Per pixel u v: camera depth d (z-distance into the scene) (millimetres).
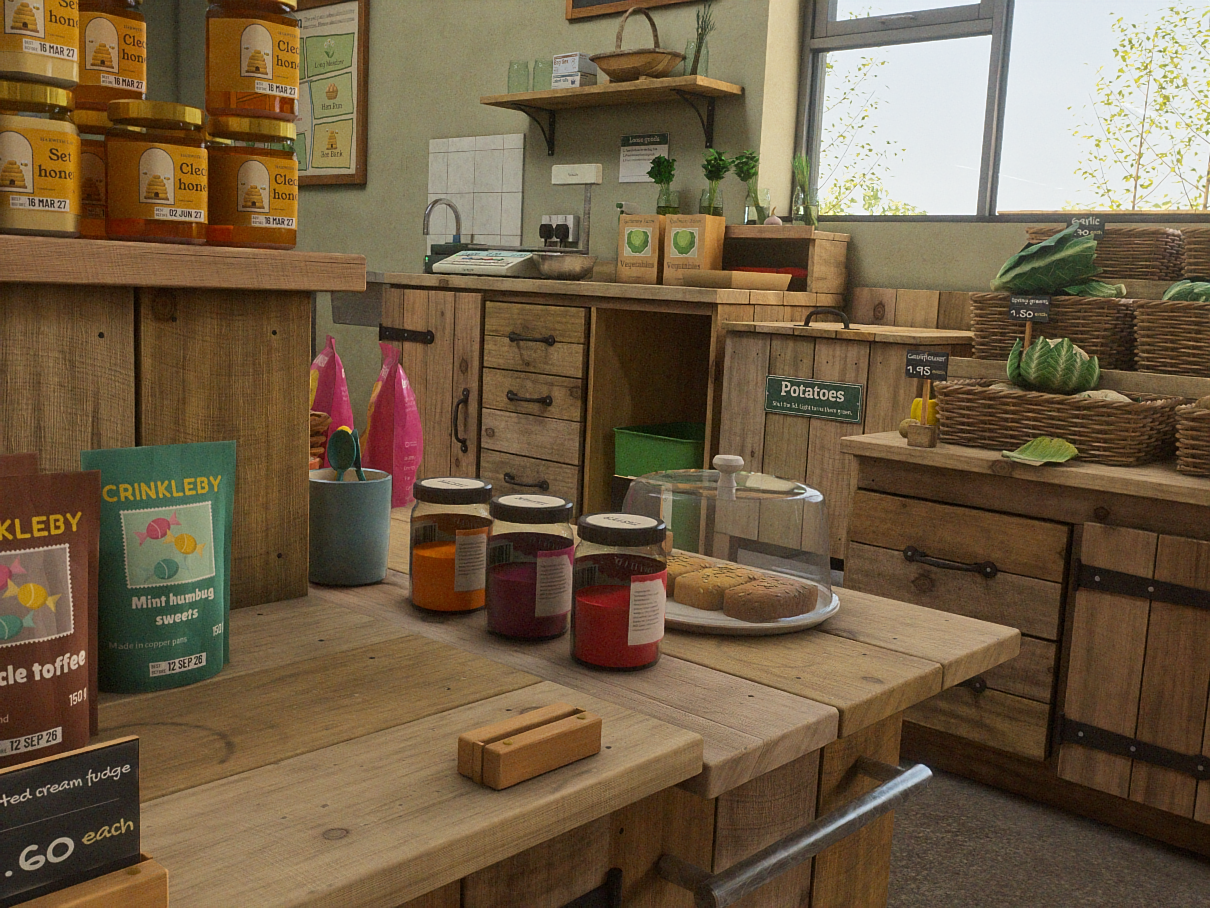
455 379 3607
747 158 3432
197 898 507
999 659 1016
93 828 475
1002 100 3285
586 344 3315
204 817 581
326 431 1536
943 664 942
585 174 3743
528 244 4252
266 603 959
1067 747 2086
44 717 627
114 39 901
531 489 3439
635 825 830
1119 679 2018
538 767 643
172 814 583
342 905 527
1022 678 2144
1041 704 2124
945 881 1896
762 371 2881
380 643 864
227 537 792
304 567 981
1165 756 1974
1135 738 2013
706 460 3037
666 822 857
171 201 851
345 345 5018
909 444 2246
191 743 670
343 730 699
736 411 2941
